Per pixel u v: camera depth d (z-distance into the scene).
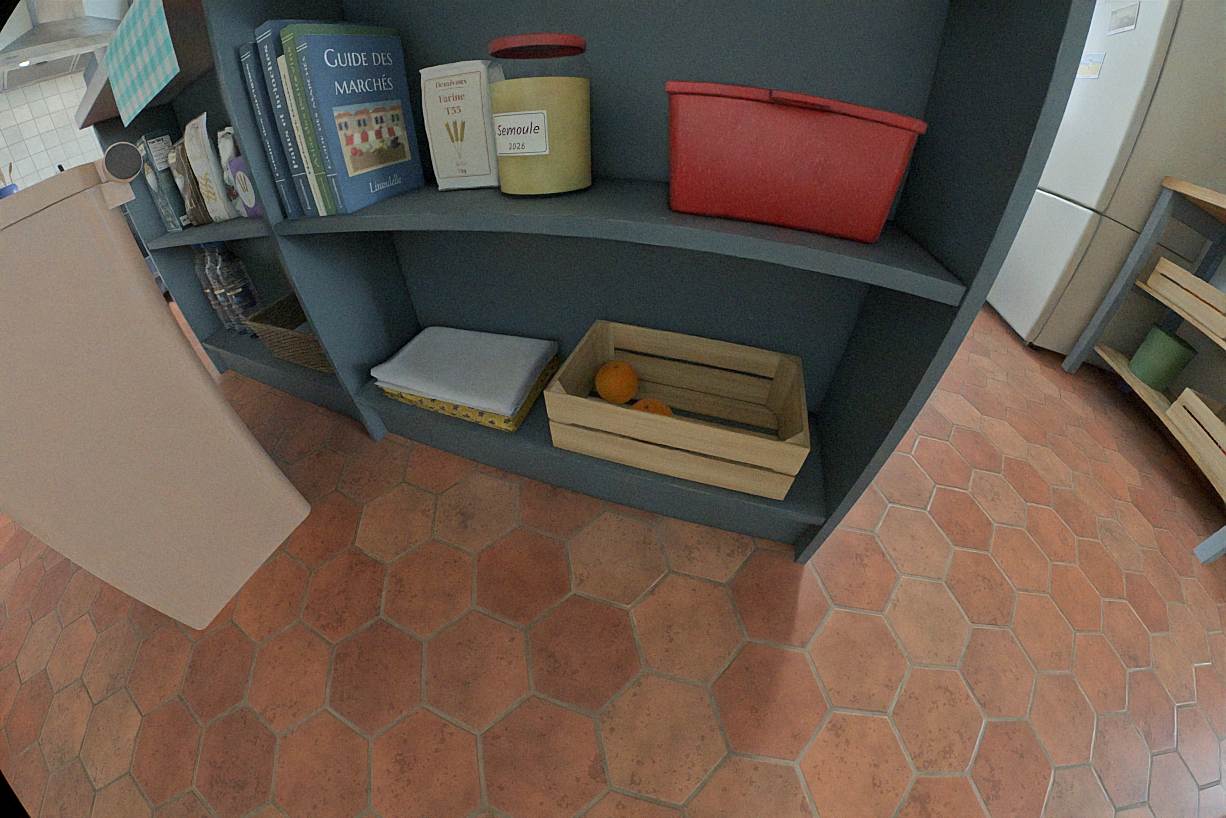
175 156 0.478
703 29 0.345
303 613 0.465
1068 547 0.542
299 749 0.317
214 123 0.566
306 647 0.426
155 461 0.325
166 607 0.339
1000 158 0.203
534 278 0.652
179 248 0.714
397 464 0.717
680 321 0.626
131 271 0.254
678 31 0.353
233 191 0.502
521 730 0.392
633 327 0.642
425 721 0.384
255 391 0.881
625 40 0.374
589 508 0.663
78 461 0.224
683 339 0.629
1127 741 0.245
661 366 0.679
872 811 0.297
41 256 0.151
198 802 0.214
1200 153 0.457
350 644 0.444
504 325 0.745
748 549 0.604
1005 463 0.734
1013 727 0.331
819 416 0.641
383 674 0.421
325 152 0.352
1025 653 0.410
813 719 0.398
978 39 0.204
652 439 0.505
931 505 0.657
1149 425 0.841
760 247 0.295
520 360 0.672
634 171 0.487
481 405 0.581
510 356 0.684
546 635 0.492
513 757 0.365
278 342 0.702
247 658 0.389
